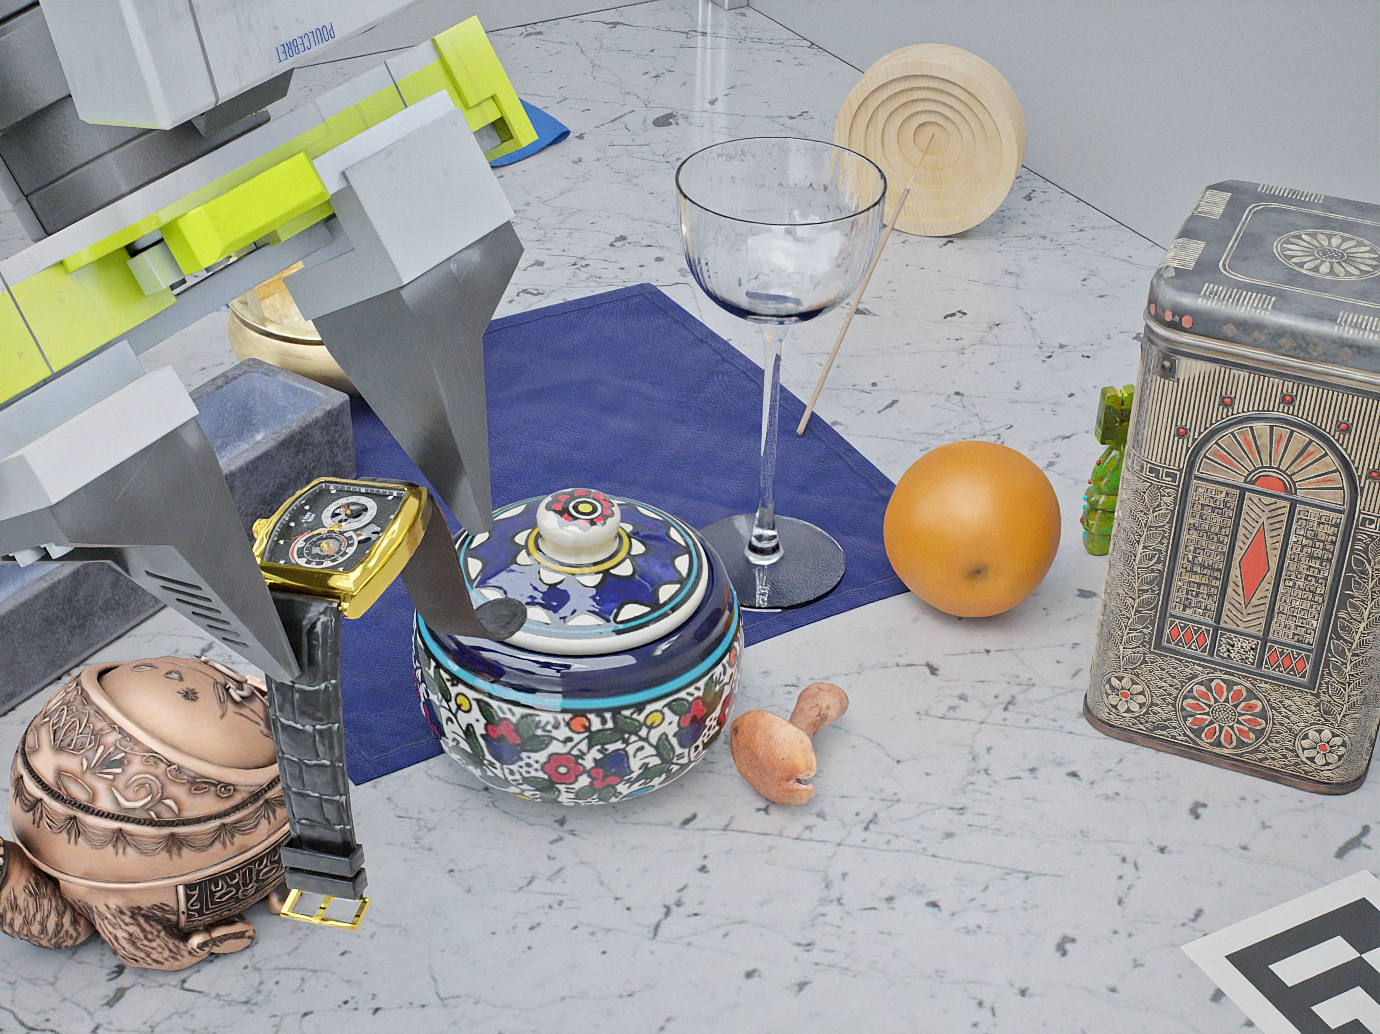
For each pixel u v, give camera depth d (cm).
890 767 77.8
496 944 69.8
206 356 102.4
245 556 43.1
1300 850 74.4
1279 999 68.4
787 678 82.1
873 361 103.2
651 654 71.1
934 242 114.3
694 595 73.0
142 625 84.1
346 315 47.4
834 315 107.1
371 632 83.9
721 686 73.6
